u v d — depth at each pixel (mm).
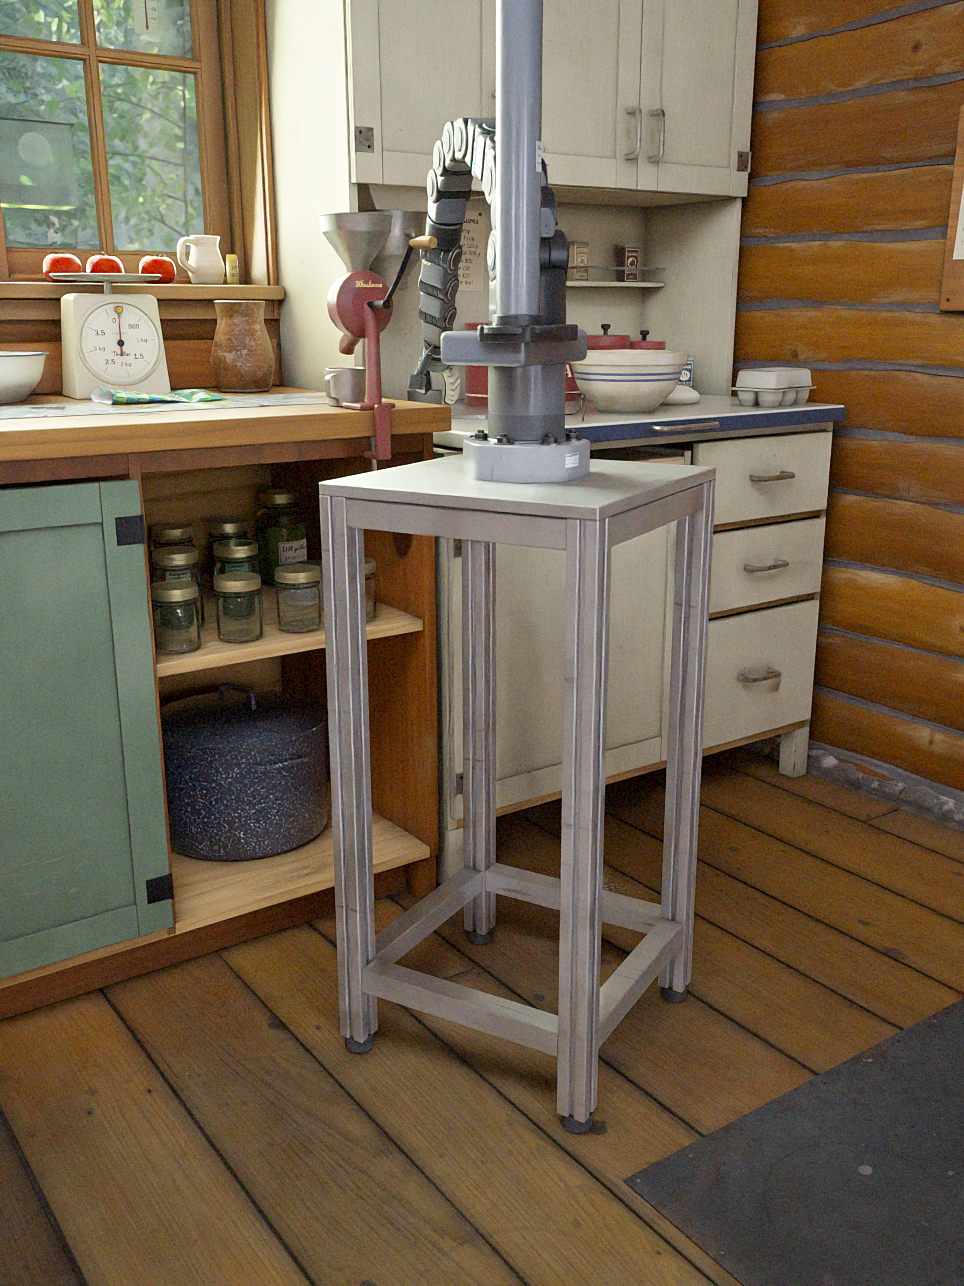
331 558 1535
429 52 2117
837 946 2014
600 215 2781
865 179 2407
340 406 1894
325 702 2405
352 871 1643
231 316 2160
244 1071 1689
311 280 2259
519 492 1432
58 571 1648
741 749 2900
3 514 1584
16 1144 1551
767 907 2143
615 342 2611
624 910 1855
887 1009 1835
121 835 1787
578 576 1365
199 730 2064
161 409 1831
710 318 2740
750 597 2472
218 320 2183
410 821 2193
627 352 2416
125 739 1751
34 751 1684
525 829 2460
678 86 2450
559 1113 1561
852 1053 1727
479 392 2468
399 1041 1756
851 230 2455
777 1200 1442
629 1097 1632
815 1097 1628
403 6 2070
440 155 1743
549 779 2257
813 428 2495
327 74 2095
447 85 2151
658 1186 1464
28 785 1690
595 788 1430
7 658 1634
